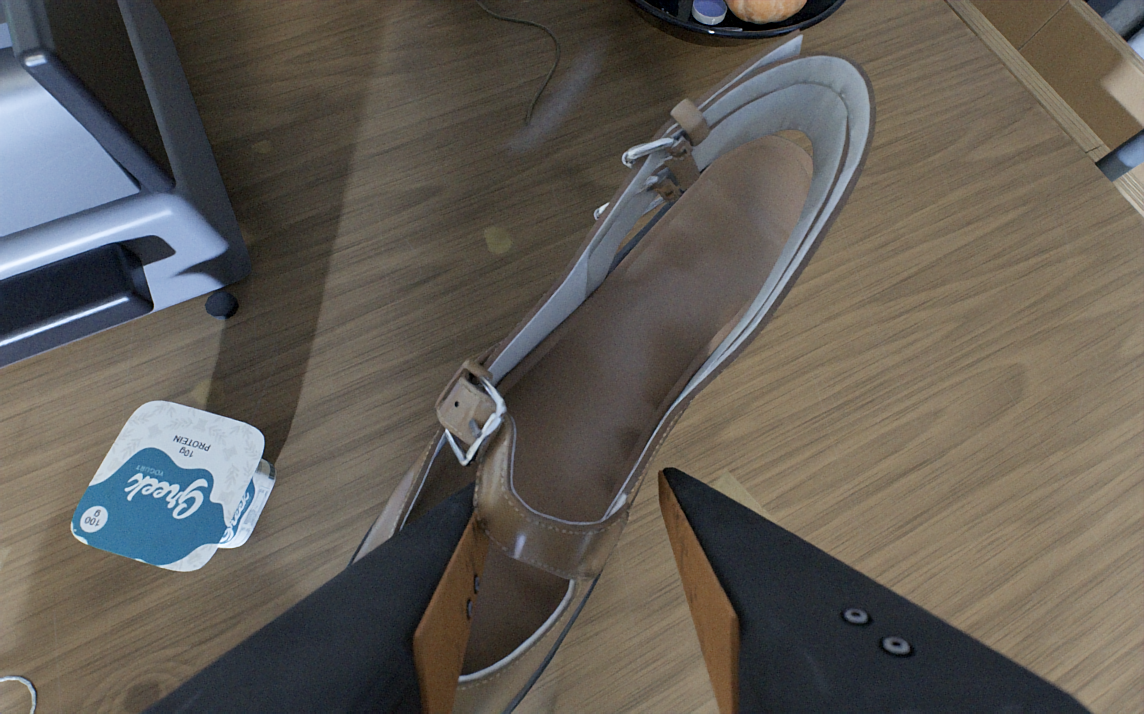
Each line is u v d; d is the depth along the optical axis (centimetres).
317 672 7.5
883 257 38.0
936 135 42.1
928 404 34.5
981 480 33.1
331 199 36.4
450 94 40.0
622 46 42.8
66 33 20.8
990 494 32.9
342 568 29.0
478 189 37.5
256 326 33.1
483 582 18.3
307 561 29.0
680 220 19.9
